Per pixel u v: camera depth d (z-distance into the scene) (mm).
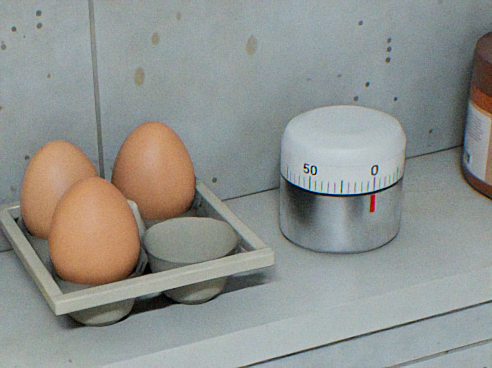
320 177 609
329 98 683
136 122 650
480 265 612
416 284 601
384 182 611
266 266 627
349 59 675
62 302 552
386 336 618
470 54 700
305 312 587
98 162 653
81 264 560
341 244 625
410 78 694
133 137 610
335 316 593
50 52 614
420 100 704
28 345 580
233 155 680
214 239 610
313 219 624
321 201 616
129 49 628
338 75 677
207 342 574
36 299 616
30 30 605
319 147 605
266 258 575
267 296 602
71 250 559
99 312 576
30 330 591
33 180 598
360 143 602
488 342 644
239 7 637
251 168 688
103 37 620
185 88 649
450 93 708
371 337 615
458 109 716
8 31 602
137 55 631
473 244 630
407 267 615
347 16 661
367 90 688
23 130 630
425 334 627
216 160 677
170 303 603
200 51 642
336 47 668
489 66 638
